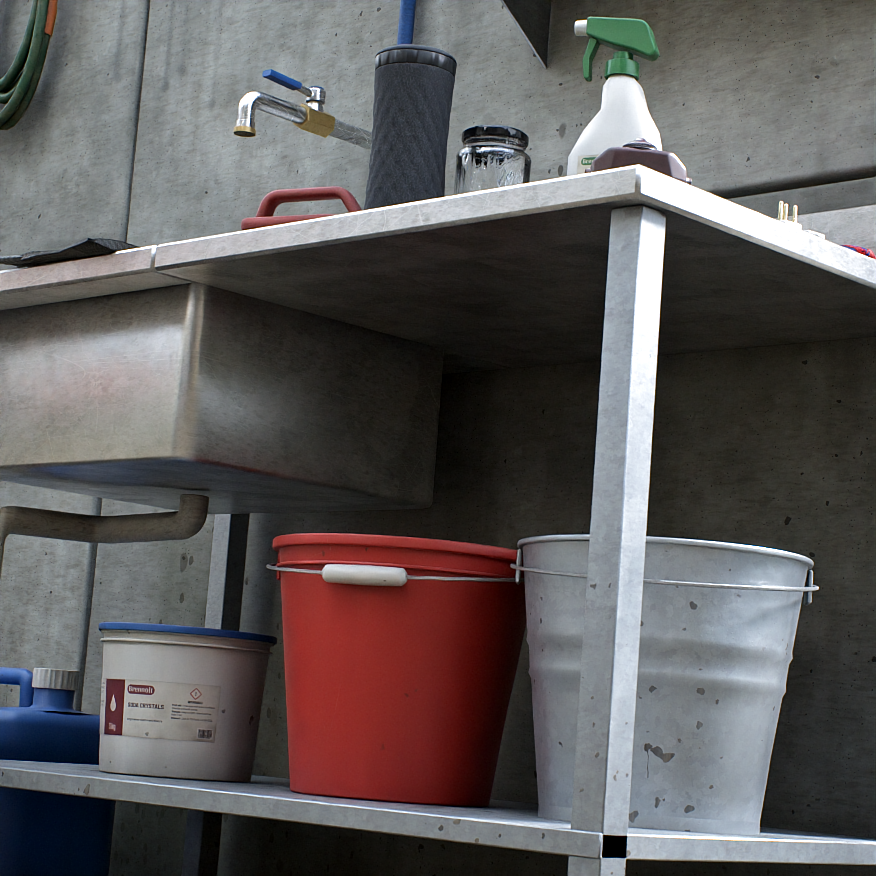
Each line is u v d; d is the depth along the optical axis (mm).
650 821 1970
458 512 2751
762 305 2230
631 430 1830
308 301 2391
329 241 2102
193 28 3304
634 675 1818
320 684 2192
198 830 2895
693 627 1974
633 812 1974
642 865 2459
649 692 1974
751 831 2022
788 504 2398
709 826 1980
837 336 2359
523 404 2702
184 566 3116
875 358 2349
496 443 2724
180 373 2338
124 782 2217
